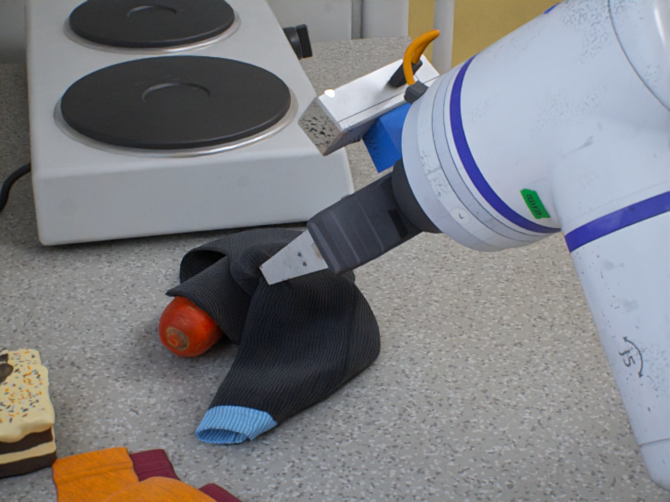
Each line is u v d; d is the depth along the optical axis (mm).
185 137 985
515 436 801
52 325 908
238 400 803
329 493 754
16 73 1312
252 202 1003
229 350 882
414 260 989
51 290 949
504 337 897
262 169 992
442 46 1496
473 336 898
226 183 991
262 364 860
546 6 2254
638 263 581
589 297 614
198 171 981
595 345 889
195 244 1009
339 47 1380
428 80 755
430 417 818
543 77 605
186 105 1043
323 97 709
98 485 754
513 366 867
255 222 1012
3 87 1280
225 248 924
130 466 768
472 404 830
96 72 1098
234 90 1065
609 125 585
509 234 670
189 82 1080
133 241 1013
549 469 774
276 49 1175
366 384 848
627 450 790
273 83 1079
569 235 615
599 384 850
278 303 864
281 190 1003
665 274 575
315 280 867
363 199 718
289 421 814
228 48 1177
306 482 763
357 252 716
